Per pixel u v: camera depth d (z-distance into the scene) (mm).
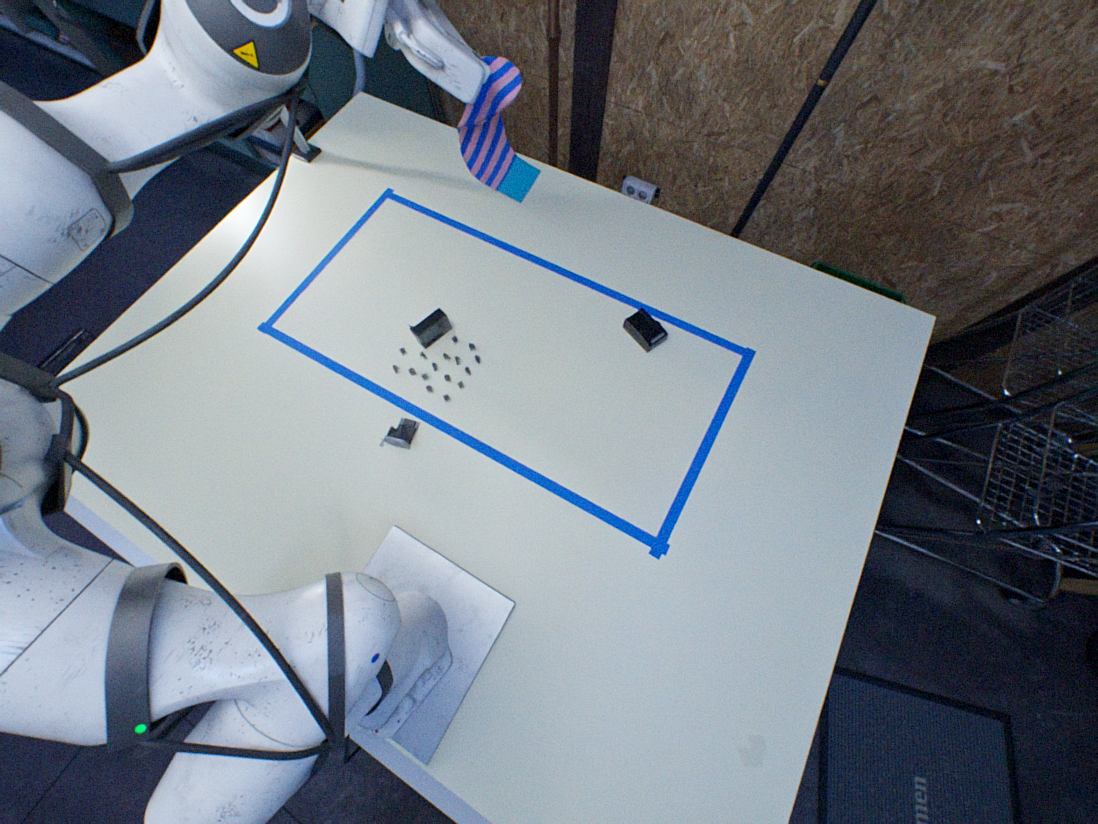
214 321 942
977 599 1399
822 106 1133
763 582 718
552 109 1304
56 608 261
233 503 793
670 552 740
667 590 718
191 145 305
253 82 332
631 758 636
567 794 623
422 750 636
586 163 1685
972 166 1075
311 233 1026
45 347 1859
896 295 1411
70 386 893
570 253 982
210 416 859
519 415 840
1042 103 924
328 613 354
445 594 714
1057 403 985
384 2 337
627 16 1194
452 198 1054
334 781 1272
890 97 1046
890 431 807
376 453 821
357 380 879
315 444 831
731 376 858
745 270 951
